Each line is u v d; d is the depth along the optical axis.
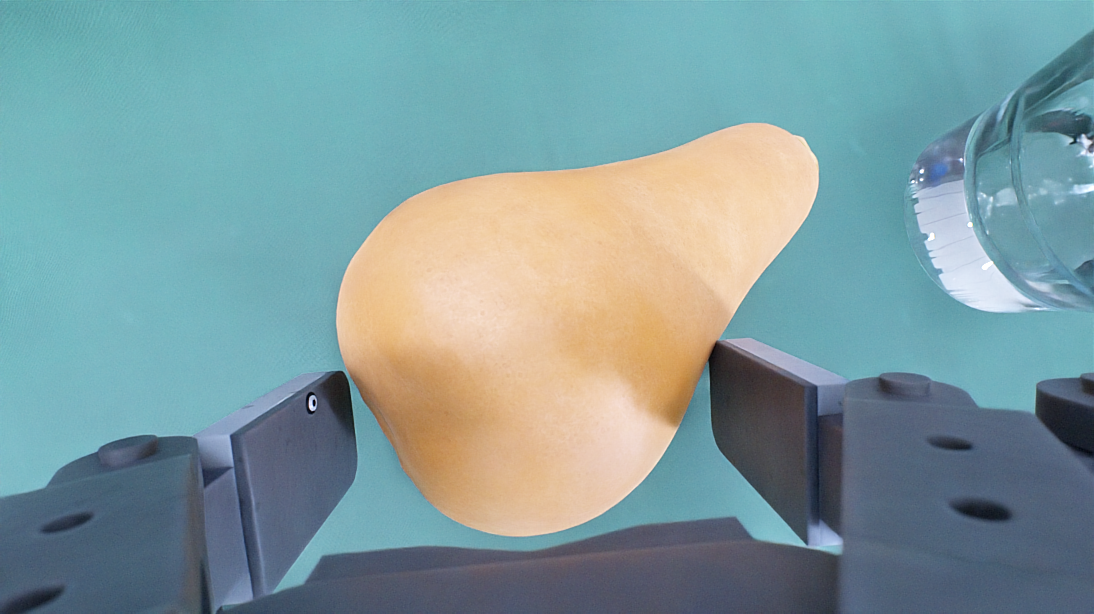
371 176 0.138
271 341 0.131
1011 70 0.164
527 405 0.072
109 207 0.131
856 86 0.157
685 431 0.141
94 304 0.128
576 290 0.074
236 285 0.132
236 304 0.131
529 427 0.073
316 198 0.136
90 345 0.127
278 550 0.071
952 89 0.161
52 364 0.126
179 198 0.133
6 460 0.122
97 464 0.055
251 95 0.137
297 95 0.139
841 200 0.153
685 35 0.153
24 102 0.131
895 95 0.158
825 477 0.068
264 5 0.140
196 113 0.135
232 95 0.137
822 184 0.152
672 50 0.152
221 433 0.066
